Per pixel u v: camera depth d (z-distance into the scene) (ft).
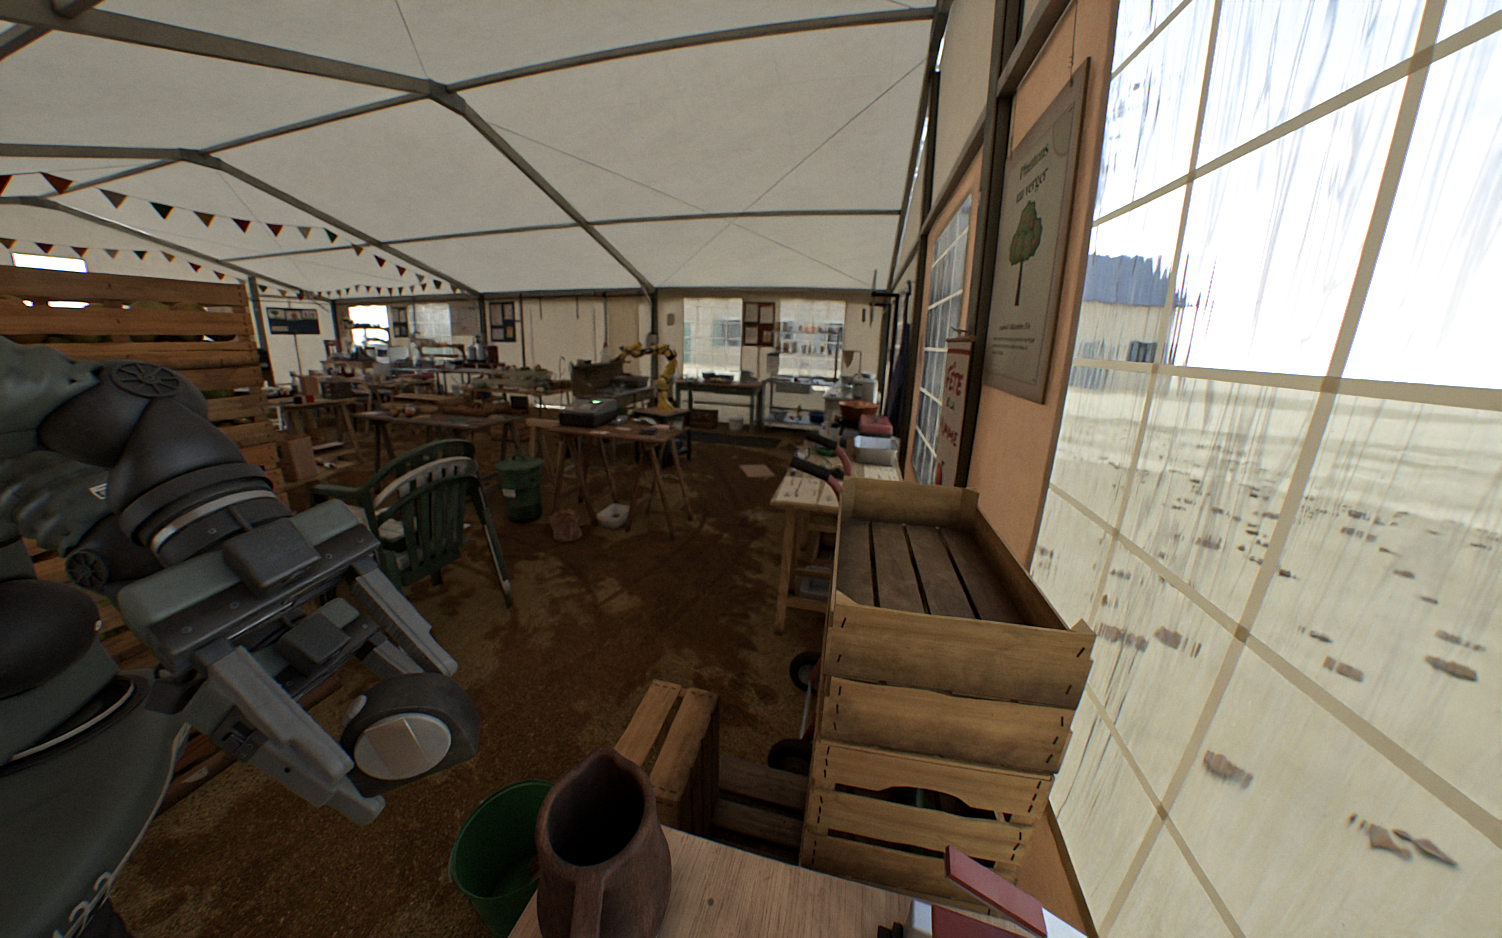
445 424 10.302
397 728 0.769
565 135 12.310
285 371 28.146
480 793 4.079
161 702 0.900
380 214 17.547
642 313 24.427
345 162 13.965
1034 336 3.087
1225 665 1.302
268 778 3.951
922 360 9.128
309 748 0.686
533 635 6.565
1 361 0.581
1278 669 1.120
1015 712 1.520
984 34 5.090
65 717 1.132
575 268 22.016
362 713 0.762
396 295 28.666
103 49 6.207
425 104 11.300
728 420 24.574
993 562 2.446
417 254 21.624
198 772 3.764
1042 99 3.199
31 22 4.597
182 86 8.081
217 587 0.687
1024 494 3.209
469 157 13.534
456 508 6.337
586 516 11.213
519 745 4.667
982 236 4.262
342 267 23.916
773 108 10.685
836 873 1.884
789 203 14.933
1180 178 1.702
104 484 0.856
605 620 7.077
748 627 7.103
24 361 0.608
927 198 9.259
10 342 0.609
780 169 13.081
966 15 6.154
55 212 17.779
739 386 21.170
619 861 1.048
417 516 5.715
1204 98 1.564
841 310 21.802
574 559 9.000
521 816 3.494
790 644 6.712
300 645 0.935
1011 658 1.471
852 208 14.810
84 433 0.667
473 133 12.426
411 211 17.179
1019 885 2.436
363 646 1.156
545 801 1.173
